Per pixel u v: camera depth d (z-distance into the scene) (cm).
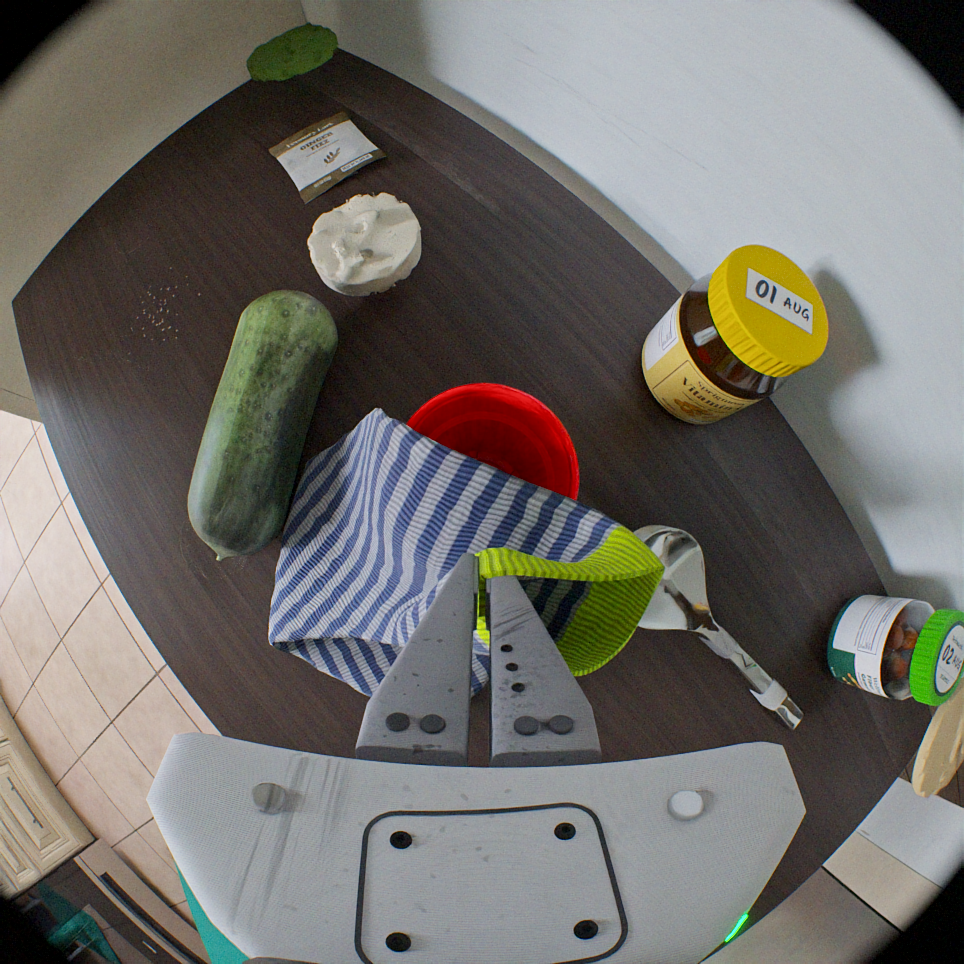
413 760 7.4
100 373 26.8
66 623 105.8
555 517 17.2
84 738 102.1
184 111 33.0
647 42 15.1
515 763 7.4
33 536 108.2
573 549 17.0
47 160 23.6
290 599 23.1
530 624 10.9
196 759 6.0
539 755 7.3
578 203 28.0
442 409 19.0
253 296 27.3
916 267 12.7
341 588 22.3
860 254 15.5
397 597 20.5
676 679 25.2
